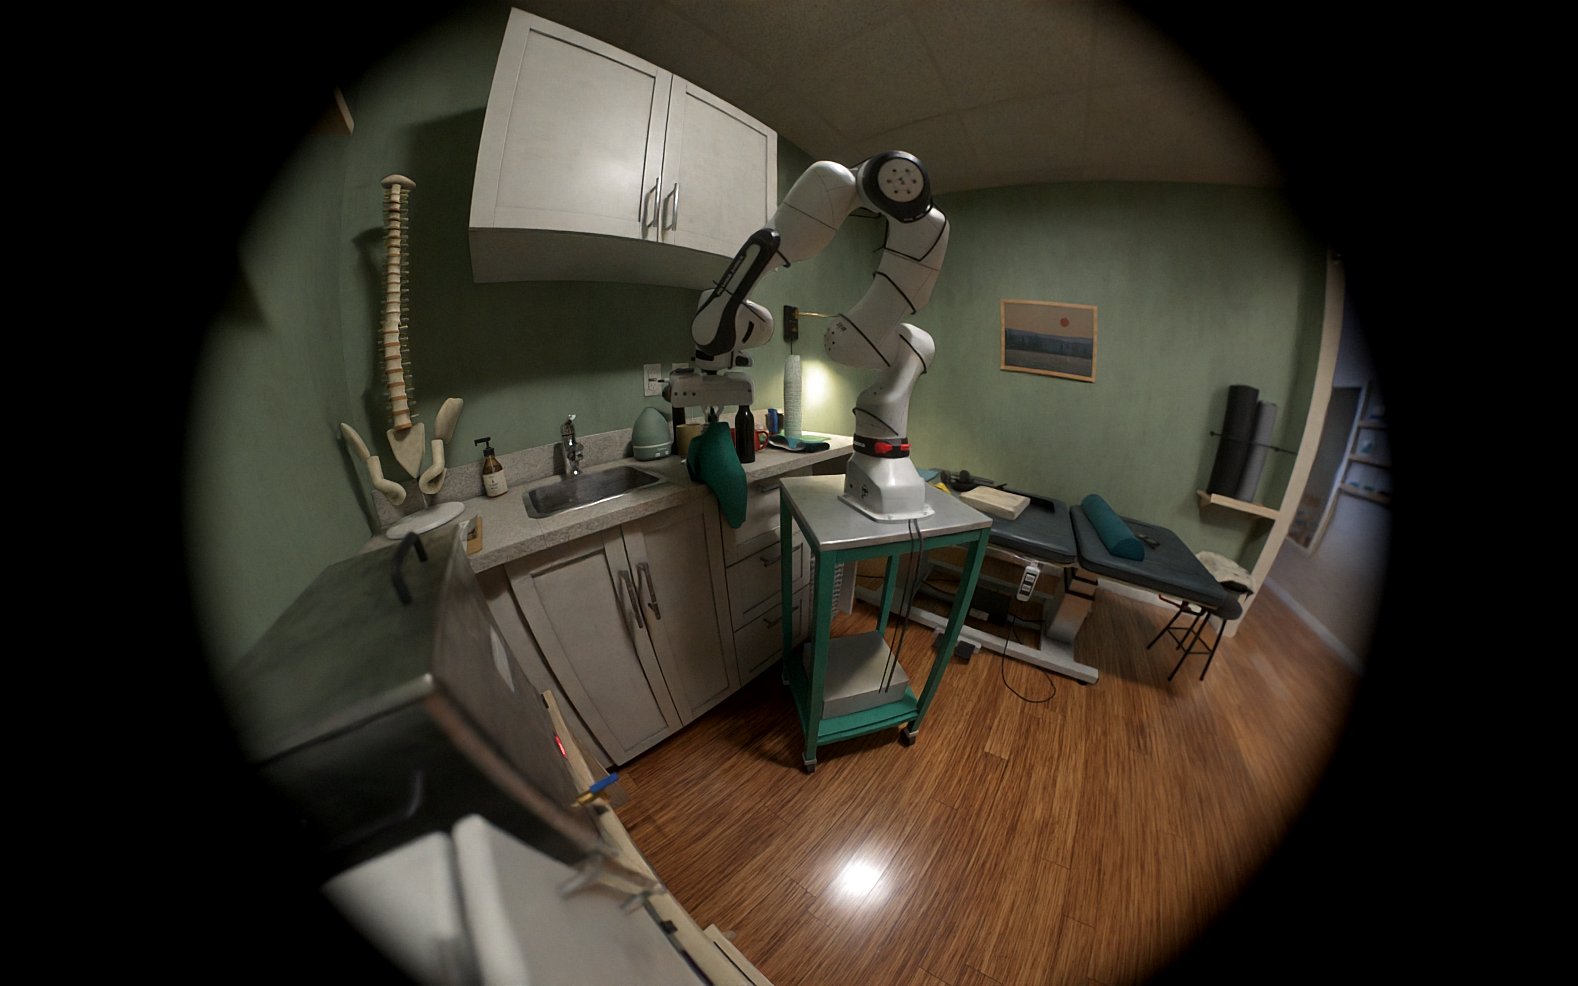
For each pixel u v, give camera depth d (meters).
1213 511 0.877
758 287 1.294
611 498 0.655
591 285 0.793
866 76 0.639
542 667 0.529
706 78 0.649
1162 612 1.112
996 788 0.632
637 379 1.021
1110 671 0.905
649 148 0.492
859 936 0.320
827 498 0.719
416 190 0.295
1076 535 1.023
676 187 0.560
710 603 0.871
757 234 0.421
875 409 0.619
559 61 0.239
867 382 2.160
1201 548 0.949
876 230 1.887
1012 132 0.751
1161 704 0.647
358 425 0.380
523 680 0.364
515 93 0.229
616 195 0.504
